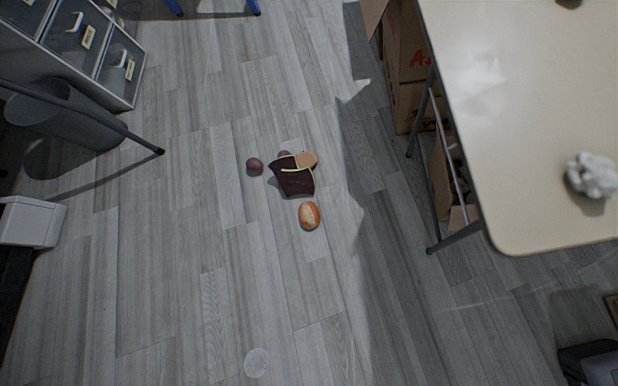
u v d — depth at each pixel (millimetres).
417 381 826
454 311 900
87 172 1076
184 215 1014
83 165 1087
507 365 844
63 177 1066
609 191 269
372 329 878
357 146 1134
